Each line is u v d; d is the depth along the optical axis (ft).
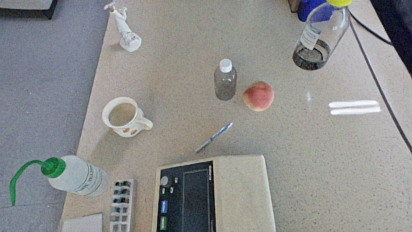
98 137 2.111
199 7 2.796
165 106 2.200
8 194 5.017
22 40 7.212
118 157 2.004
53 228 4.610
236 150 1.936
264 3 2.725
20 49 7.039
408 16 0.784
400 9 0.801
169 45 2.557
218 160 1.517
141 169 1.936
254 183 1.430
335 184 1.750
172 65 2.424
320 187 1.749
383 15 0.844
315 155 1.862
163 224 1.522
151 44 2.588
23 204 4.886
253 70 2.300
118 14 2.269
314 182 1.769
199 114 2.127
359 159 1.818
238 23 2.614
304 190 1.750
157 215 1.585
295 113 2.045
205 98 2.201
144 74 2.401
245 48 2.439
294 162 1.851
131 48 2.538
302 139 1.931
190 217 1.456
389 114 1.965
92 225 1.738
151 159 1.968
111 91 2.338
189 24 2.679
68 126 5.657
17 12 7.806
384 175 1.751
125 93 2.311
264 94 1.888
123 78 2.401
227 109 2.124
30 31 7.377
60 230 1.776
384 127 1.917
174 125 2.097
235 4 2.762
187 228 1.438
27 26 7.490
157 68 2.423
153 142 2.039
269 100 1.914
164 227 1.511
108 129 2.140
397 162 1.787
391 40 0.809
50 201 4.858
